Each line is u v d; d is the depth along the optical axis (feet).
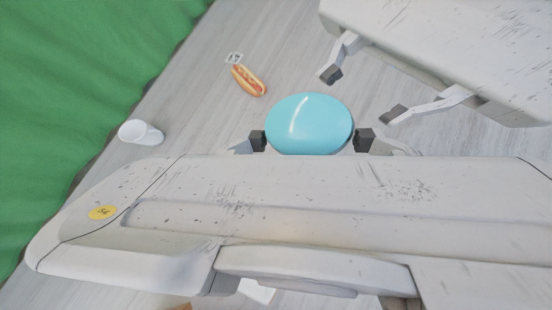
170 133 1.786
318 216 0.211
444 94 0.388
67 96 1.483
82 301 1.439
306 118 0.342
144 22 1.773
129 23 1.639
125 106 1.945
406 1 0.397
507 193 0.202
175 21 2.002
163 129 1.818
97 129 1.834
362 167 0.259
